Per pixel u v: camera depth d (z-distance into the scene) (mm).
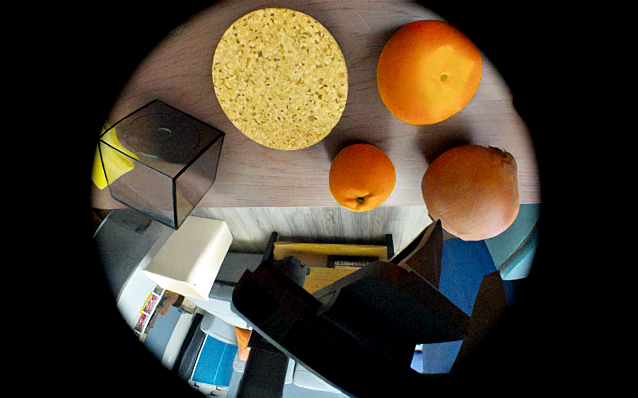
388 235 1205
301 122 148
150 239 1283
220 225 1359
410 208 1038
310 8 109
